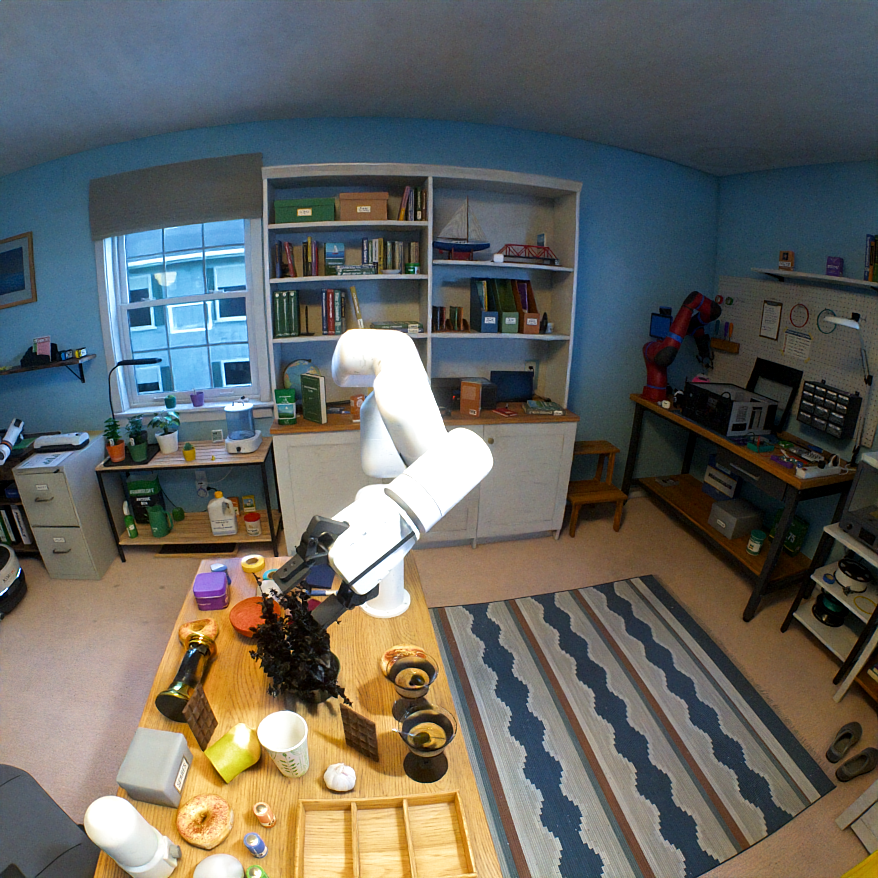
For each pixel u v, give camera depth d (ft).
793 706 4.365
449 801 1.934
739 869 2.614
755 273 7.490
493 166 7.376
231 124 6.413
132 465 7.182
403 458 2.074
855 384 5.431
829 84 2.756
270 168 5.979
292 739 2.189
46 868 1.657
